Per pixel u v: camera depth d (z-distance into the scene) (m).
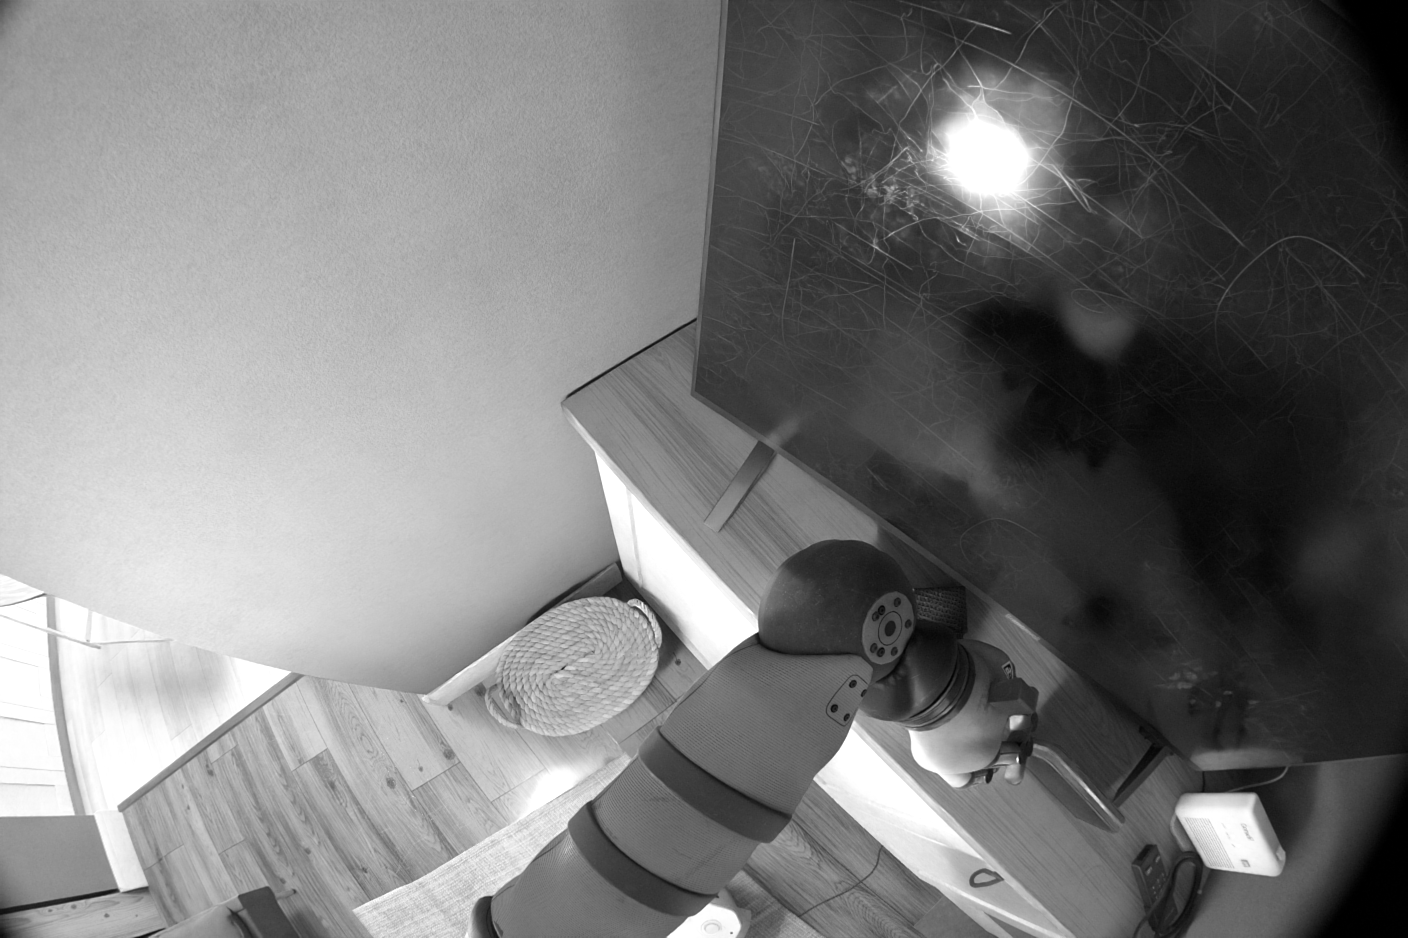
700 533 0.557
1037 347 0.237
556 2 0.247
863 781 0.699
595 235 0.478
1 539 0.136
